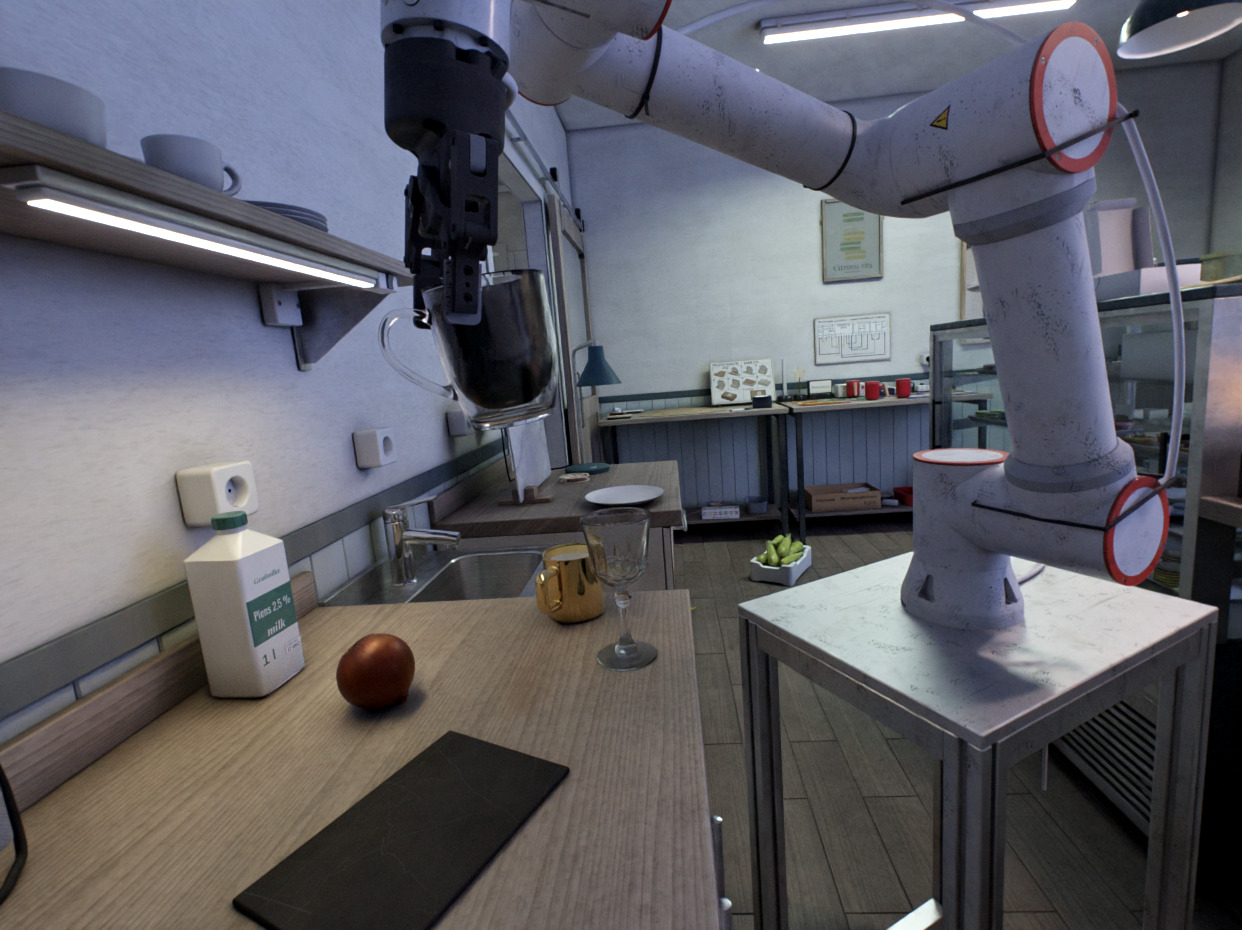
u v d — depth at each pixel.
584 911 0.371
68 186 0.405
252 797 0.500
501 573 1.300
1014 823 1.513
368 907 0.380
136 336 0.663
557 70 0.487
